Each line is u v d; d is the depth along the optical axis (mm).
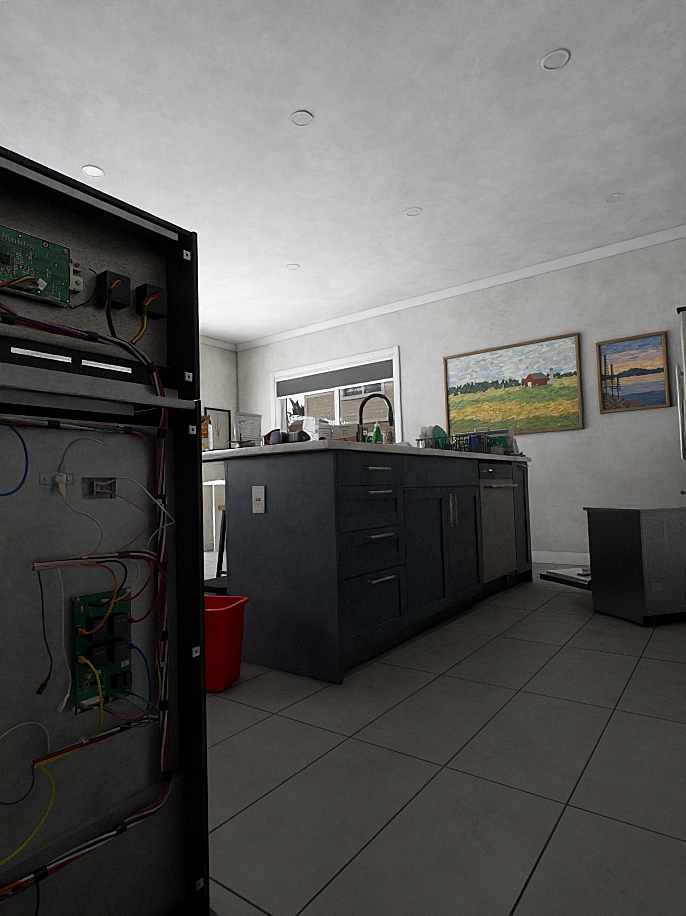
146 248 931
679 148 3224
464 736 1550
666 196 3769
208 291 5288
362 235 4212
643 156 3293
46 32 2283
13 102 2681
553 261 4794
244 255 4504
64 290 790
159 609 887
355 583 2093
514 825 1141
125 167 3242
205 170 3297
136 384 867
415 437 5644
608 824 1135
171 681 916
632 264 4463
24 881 686
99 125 2867
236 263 4658
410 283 5242
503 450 3561
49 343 778
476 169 3375
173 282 948
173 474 944
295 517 2129
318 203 3719
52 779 731
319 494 2059
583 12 2267
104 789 811
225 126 2906
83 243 839
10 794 708
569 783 1293
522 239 4367
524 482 3875
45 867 708
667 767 1351
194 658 903
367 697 1860
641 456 4388
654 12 2277
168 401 867
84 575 805
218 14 2222
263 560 2228
